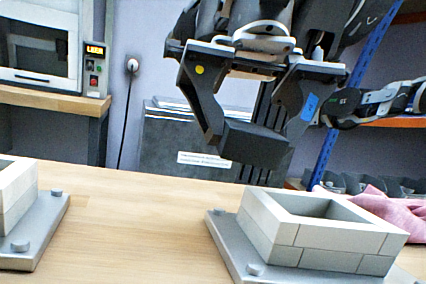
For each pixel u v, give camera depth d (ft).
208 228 1.204
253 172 2.837
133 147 7.490
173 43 1.067
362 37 2.718
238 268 0.876
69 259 0.885
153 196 1.454
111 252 0.949
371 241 0.888
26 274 0.798
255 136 0.932
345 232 0.876
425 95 2.547
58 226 1.057
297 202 1.118
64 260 0.877
